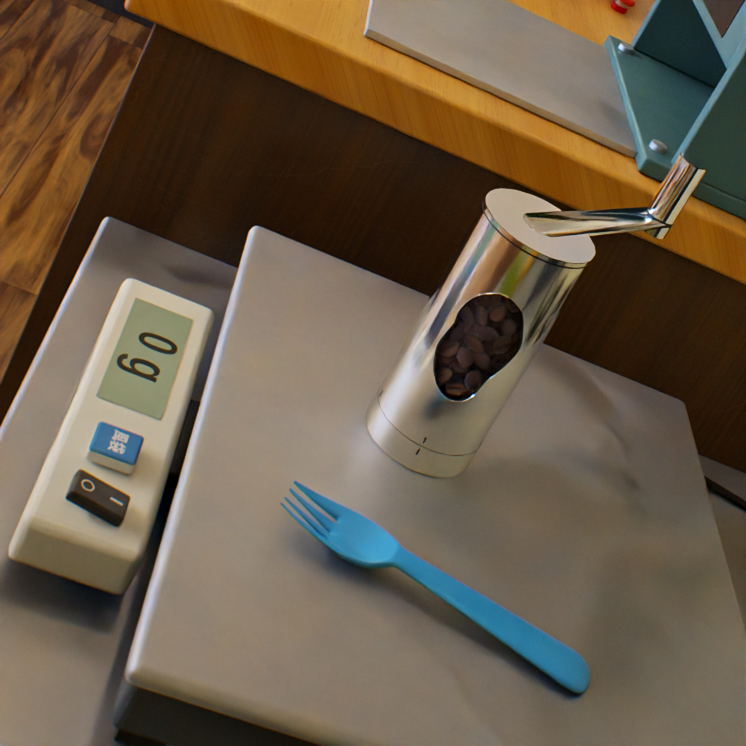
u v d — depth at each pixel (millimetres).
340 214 902
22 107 2321
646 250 926
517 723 570
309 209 899
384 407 685
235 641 535
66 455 603
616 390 854
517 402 786
